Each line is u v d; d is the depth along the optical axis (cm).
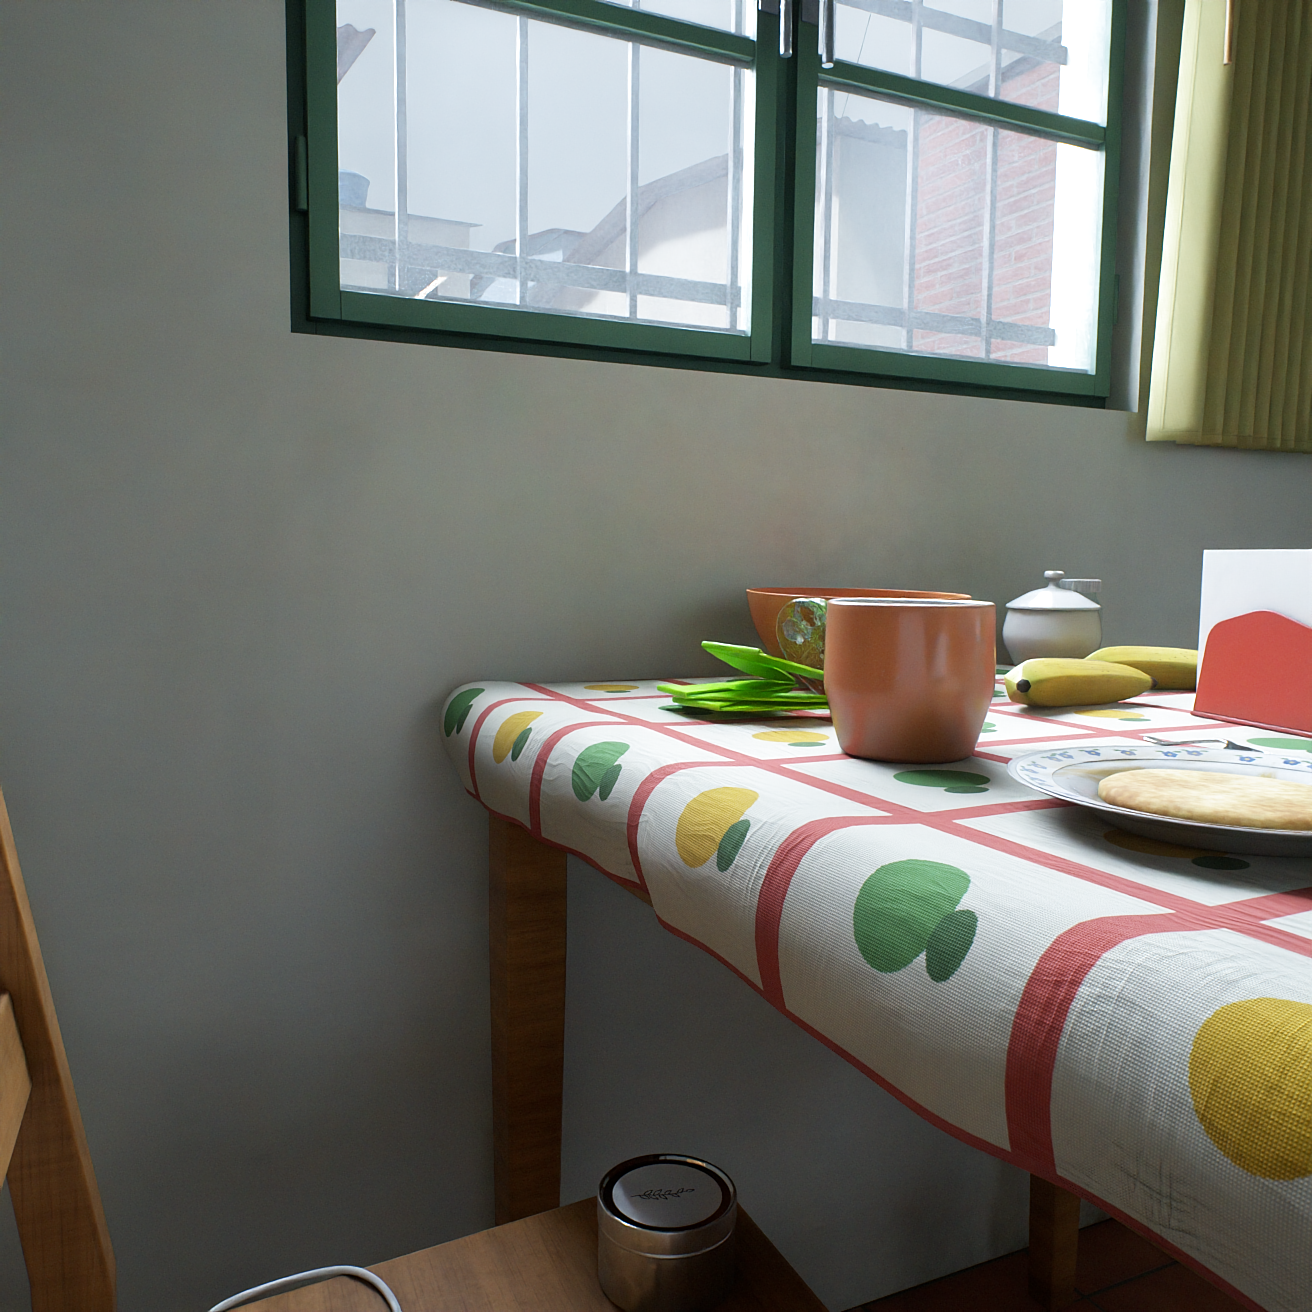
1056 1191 126.3
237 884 94.5
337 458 95.1
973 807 51.7
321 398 94.1
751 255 114.2
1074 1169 31.9
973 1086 34.9
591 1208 70.8
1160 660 99.5
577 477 104.9
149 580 89.5
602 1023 110.9
